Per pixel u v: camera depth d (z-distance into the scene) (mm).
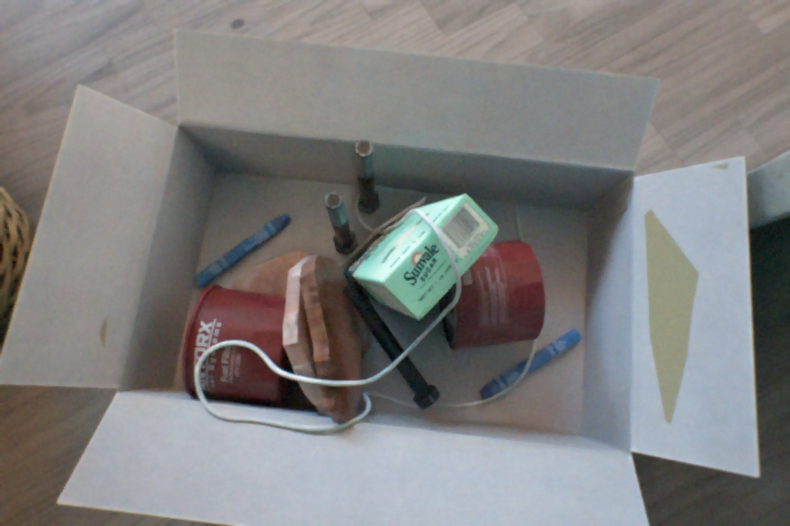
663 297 386
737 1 589
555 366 494
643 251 407
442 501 346
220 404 391
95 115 387
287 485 347
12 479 474
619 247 442
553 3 589
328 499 342
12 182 540
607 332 446
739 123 554
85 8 588
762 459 477
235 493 341
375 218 529
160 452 357
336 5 588
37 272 353
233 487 344
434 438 378
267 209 530
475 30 581
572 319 504
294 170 516
